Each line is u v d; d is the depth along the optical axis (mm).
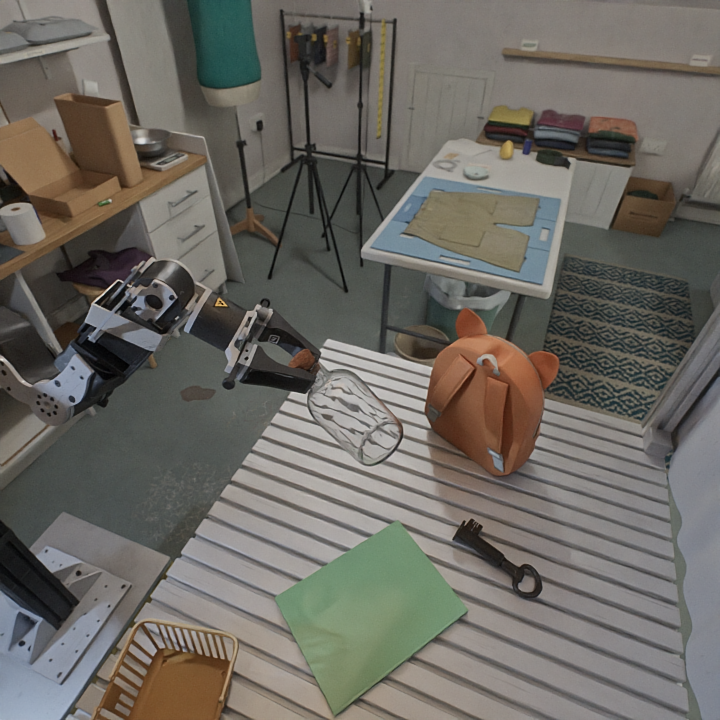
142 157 2064
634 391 2149
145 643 664
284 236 3161
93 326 534
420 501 833
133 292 493
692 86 2979
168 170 2041
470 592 721
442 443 926
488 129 3202
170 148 2149
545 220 1751
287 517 807
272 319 595
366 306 2600
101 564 1075
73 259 2310
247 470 889
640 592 734
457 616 686
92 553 1093
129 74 2314
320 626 674
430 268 1538
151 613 693
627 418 2033
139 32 2302
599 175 3106
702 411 847
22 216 1510
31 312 1647
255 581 728
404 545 763
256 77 2519
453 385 802
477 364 767
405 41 3427
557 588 727
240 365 513
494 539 793
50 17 1874
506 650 664
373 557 748
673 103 3067
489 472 877
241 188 3426
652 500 851
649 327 2495
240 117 3330
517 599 714
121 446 1892
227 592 716
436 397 847
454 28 3266
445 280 2268
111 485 1762
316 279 2788
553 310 2592
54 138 2015
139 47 2325
